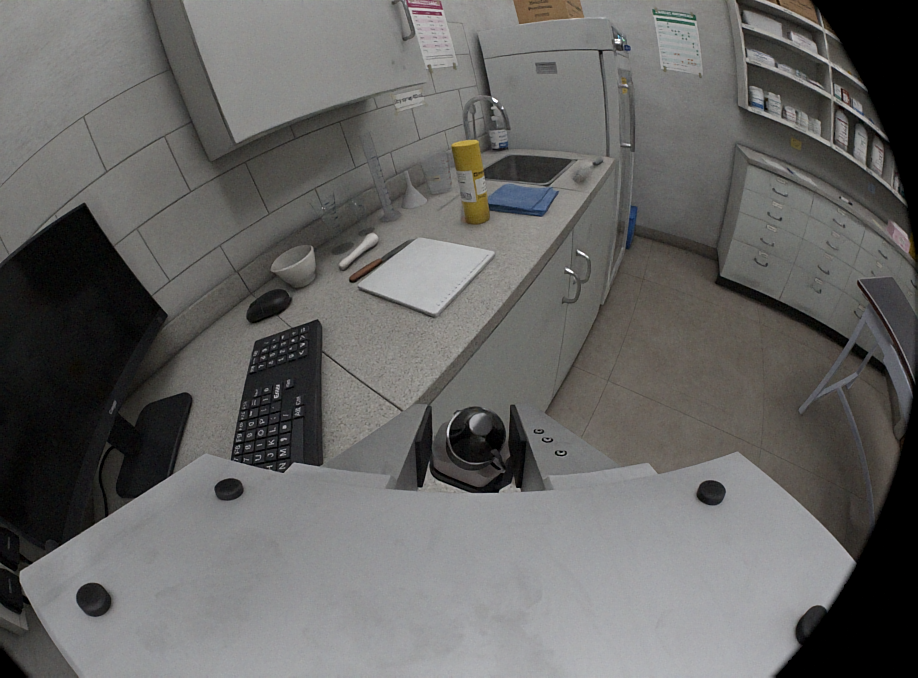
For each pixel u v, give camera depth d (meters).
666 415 0.976
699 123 1.077
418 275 0.576
